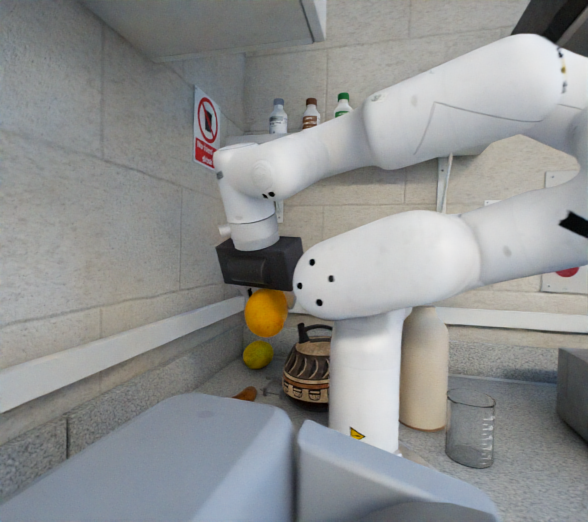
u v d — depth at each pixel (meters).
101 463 0.202
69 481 0.186
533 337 0.916
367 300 0.371
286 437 0.253
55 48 0.470
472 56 0.317
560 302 0.900
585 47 0.762
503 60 0.297
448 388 0.857
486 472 0.531
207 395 0.298
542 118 0.312
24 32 0.430
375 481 0.235
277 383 0.863
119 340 0.563
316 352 0.688
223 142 0.967
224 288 0.998
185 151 0.784
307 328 0.726
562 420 0.704
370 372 0.452
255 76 1.095
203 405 0.279
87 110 0.523
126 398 0.592
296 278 0.431
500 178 0.931
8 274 0.418
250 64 1.099
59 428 0.469
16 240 0.427
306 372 0.676
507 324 0.907
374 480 0.235
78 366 0.488
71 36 0.494
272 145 0.438
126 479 0.188
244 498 0.188
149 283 0.674
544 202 0.332
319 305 0.406
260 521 0.200
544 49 0.288
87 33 0.520
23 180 0.433
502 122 0.314
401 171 0.992
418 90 0.339
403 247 0.341
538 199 0.339
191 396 0.295
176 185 0.753
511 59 0.293
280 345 1.064
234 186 0.494
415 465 0.254
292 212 1.070
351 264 0.377
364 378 0.453
